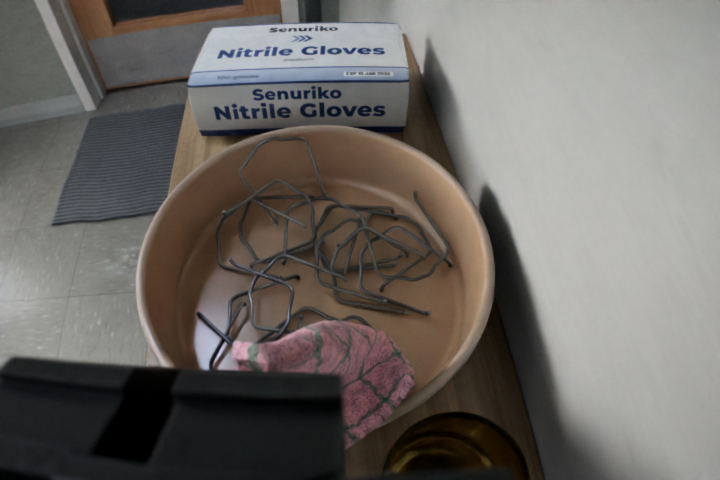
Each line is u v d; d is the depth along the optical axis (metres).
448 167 0.443
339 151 0.388
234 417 0.059
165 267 0.324
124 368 0.064
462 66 0.386
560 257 0.254
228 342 0.313
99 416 0.057
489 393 0.316
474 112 0.372
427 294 0.356
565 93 0.228
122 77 1.856
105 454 0.054
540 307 0.284
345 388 0.255
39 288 1.309
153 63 1.834
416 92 0.509
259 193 0.373
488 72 0.330
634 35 0.165
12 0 1.330
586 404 0.230
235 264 0.346
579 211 0.229
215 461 0.052
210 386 0.062
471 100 0.375
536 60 0.254
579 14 0.201
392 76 0.412
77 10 1.544
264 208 0.379
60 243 1.415
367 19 0.938
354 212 0.380
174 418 0.058
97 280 1.342
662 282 0.167
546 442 0.281
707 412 0.140
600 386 0.216
